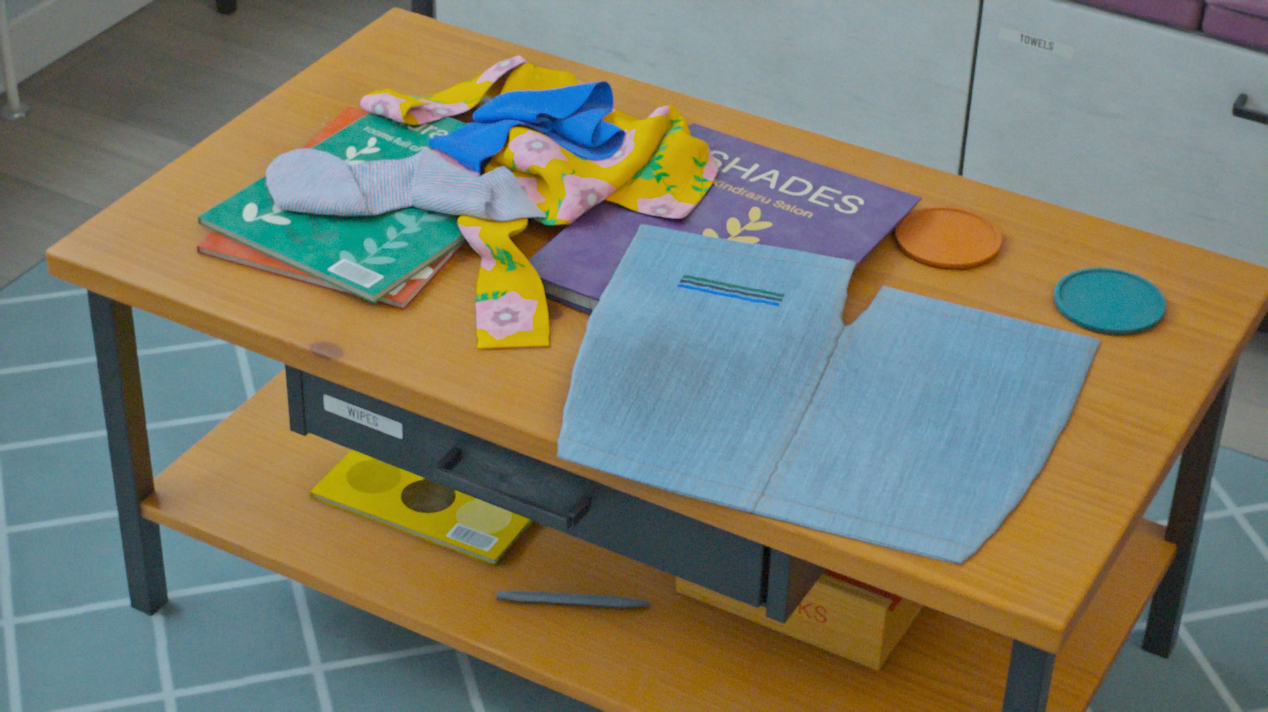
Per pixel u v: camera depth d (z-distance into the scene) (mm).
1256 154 2554
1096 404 1883
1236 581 2369
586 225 2044
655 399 1844
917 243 2062
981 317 1974
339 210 2043
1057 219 2110
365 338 1931
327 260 1996
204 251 2026
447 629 2073
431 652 2253
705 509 1781
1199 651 2282
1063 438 1845
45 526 2390
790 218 2062
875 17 2709
